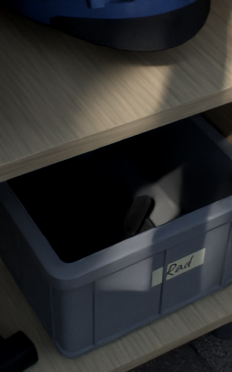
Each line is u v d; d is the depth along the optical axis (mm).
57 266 750
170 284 874
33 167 607
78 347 855
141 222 971
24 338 849
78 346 854
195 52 707
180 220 800
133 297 850
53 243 957
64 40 717
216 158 904
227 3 774
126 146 1124
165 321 911
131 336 894
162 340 891
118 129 629
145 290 854
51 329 860
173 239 792
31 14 678
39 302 882
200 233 813
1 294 936
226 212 814
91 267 751
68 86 664
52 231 970
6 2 711
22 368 843
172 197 1046
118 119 631
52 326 854
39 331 897
